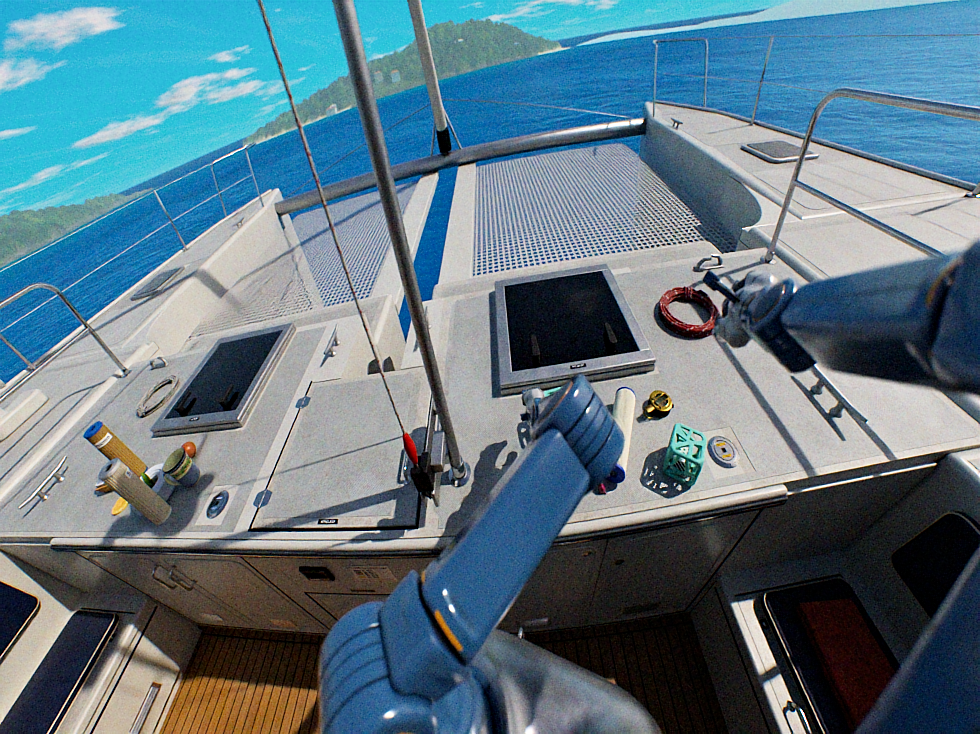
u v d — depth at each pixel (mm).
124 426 1425
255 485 1055
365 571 970
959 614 109
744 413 897
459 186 3624
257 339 1703
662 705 1146
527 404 836
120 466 885
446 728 293
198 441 1254
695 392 986
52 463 1334
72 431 1486
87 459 1306
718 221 2262
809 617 849
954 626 110
